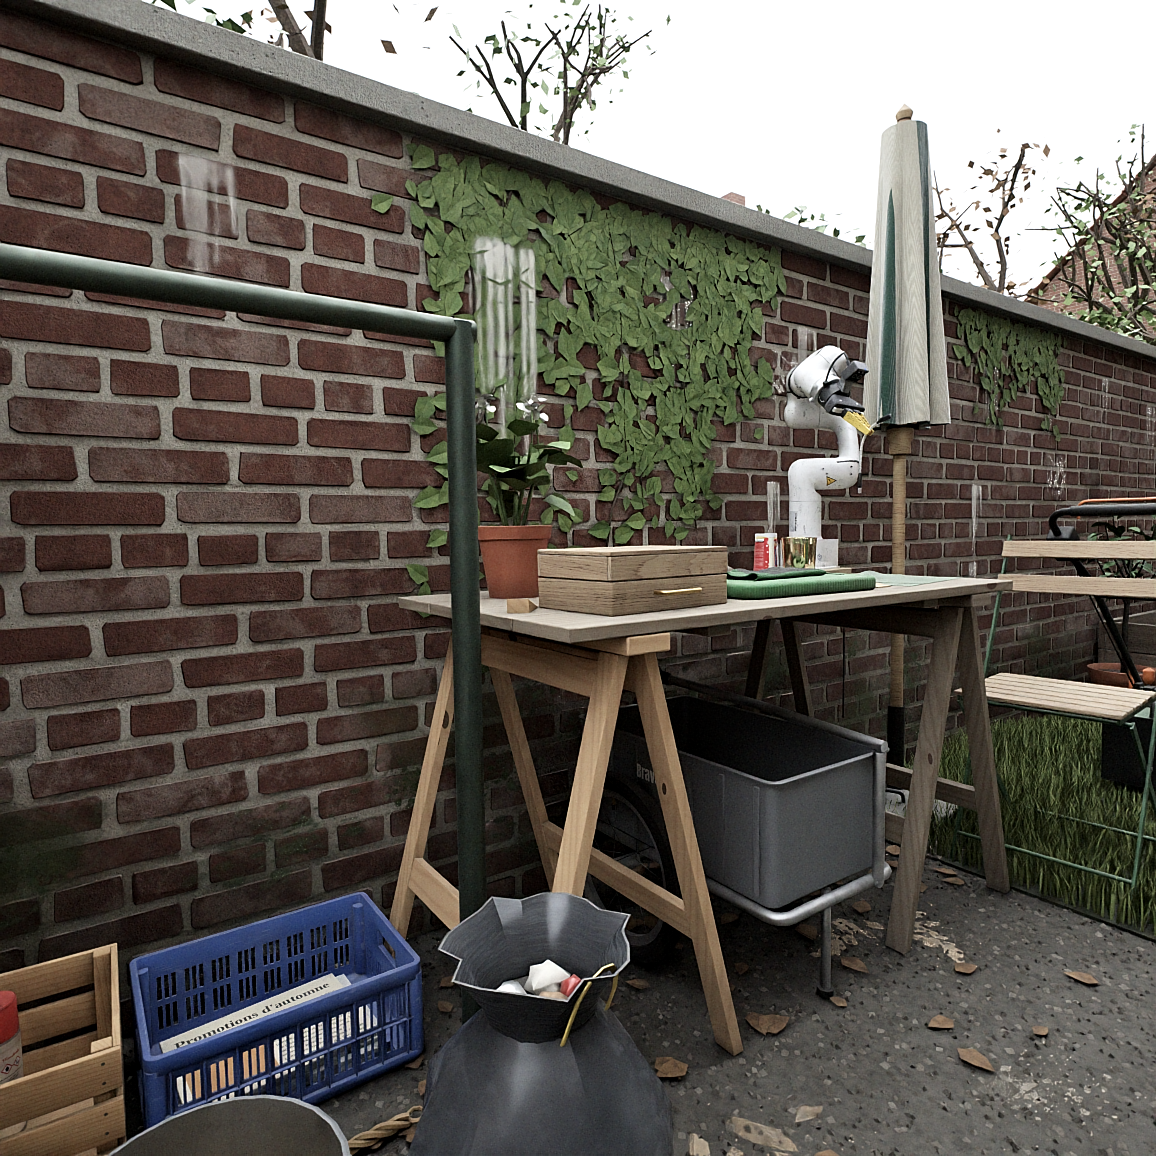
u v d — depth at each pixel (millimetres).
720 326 2029
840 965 1480
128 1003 1293
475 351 1612
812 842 1316
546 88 7233
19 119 1154
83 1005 1190
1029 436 3088
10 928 1193
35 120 1166
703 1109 1119
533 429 1350
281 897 1433
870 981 1427
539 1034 731
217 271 1322
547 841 1580
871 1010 1341
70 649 1223
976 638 1617
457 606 1005
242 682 1379
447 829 1634
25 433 1178
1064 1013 1325
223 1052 1046
